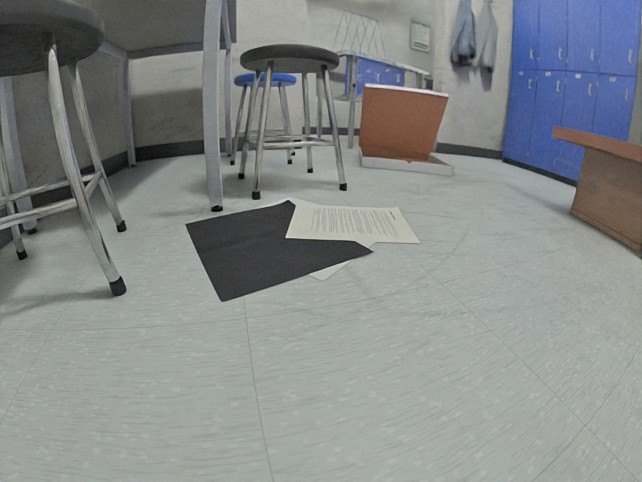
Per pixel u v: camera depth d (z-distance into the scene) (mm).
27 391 158
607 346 252
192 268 433
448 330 323
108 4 511
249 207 719
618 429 142
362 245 535
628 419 146
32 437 120
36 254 415
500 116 2295
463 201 875
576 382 214
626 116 1032
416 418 213
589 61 1168
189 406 210
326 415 219
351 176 1106
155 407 200
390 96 1362
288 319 340
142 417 186
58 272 370
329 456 181
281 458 176
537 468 141
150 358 253
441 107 1367
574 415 177
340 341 308
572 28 1187
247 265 451
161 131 1541
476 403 220
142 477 134
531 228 680
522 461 152
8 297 274
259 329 319
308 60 691
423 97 1333
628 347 238
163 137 1562
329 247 522
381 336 317
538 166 1888
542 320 325
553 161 1731
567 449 147
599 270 454
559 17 1247
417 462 172
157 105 1458
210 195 658
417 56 3150
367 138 1642
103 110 1035
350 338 313
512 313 346
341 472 167
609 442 134
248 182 968
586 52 1163
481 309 359
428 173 1293
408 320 343
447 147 2255
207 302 357
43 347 218
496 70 2059
